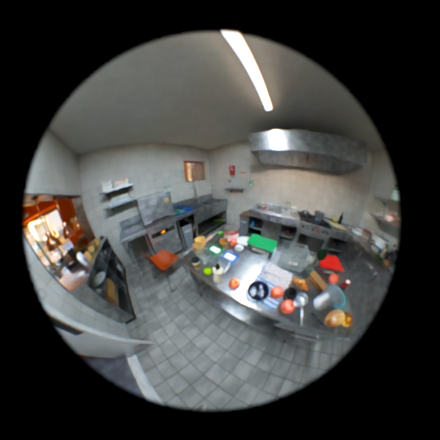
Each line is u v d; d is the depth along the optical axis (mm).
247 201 2617
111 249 1160
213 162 2854
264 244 709
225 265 687
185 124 1070
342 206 689
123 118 366
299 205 1596
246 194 2557
